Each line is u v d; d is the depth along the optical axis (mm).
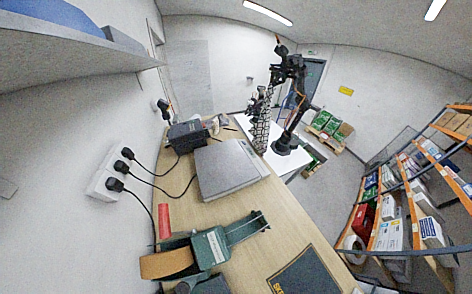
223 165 457
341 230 663
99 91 155
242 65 2074
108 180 141
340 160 1591
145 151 435
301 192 1169
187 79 1589
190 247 181
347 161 1555
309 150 1230
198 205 362
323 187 1183
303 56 2095
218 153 515
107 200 131
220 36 1410
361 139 1450
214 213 342
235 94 2593
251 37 1612
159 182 420
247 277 167
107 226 104
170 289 107
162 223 130
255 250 238
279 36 1740
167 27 909
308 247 216
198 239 184
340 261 140
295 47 2096
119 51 92
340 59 1277
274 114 3147
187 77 1563
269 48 1941
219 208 360
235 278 165
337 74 1519
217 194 357
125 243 123
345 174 1308
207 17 1042
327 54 1483
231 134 754
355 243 437
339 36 855
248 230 287
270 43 1841
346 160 1580
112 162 176
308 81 2491
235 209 359
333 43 1196
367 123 1244
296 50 2177
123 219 162
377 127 1047
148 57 231
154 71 686
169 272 92
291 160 699
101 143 167
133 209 221
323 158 1045
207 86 1863
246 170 439
